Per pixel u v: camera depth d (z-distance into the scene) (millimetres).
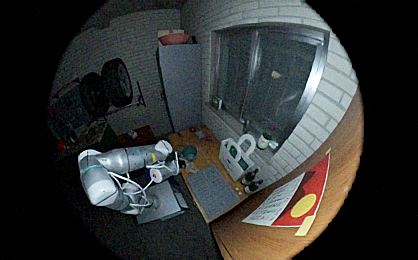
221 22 484
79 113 823
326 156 142
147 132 1661
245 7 276
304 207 89
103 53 711
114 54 839
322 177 105
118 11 365
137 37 880
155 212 569
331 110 178
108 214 680
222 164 917
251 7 252
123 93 849
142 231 681
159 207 613
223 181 746
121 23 583
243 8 290
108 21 410
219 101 938
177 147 1076
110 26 506
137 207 355
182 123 1354
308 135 304
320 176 116
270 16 219
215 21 520
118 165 236
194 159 962
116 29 601
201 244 660
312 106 259
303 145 335
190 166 865
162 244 594
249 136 691
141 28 814
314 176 144
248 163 688
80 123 932
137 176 1375
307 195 113
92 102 650
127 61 1034
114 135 1502
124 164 255
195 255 516
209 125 1346
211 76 955
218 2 373
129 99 1040
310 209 69
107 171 197
